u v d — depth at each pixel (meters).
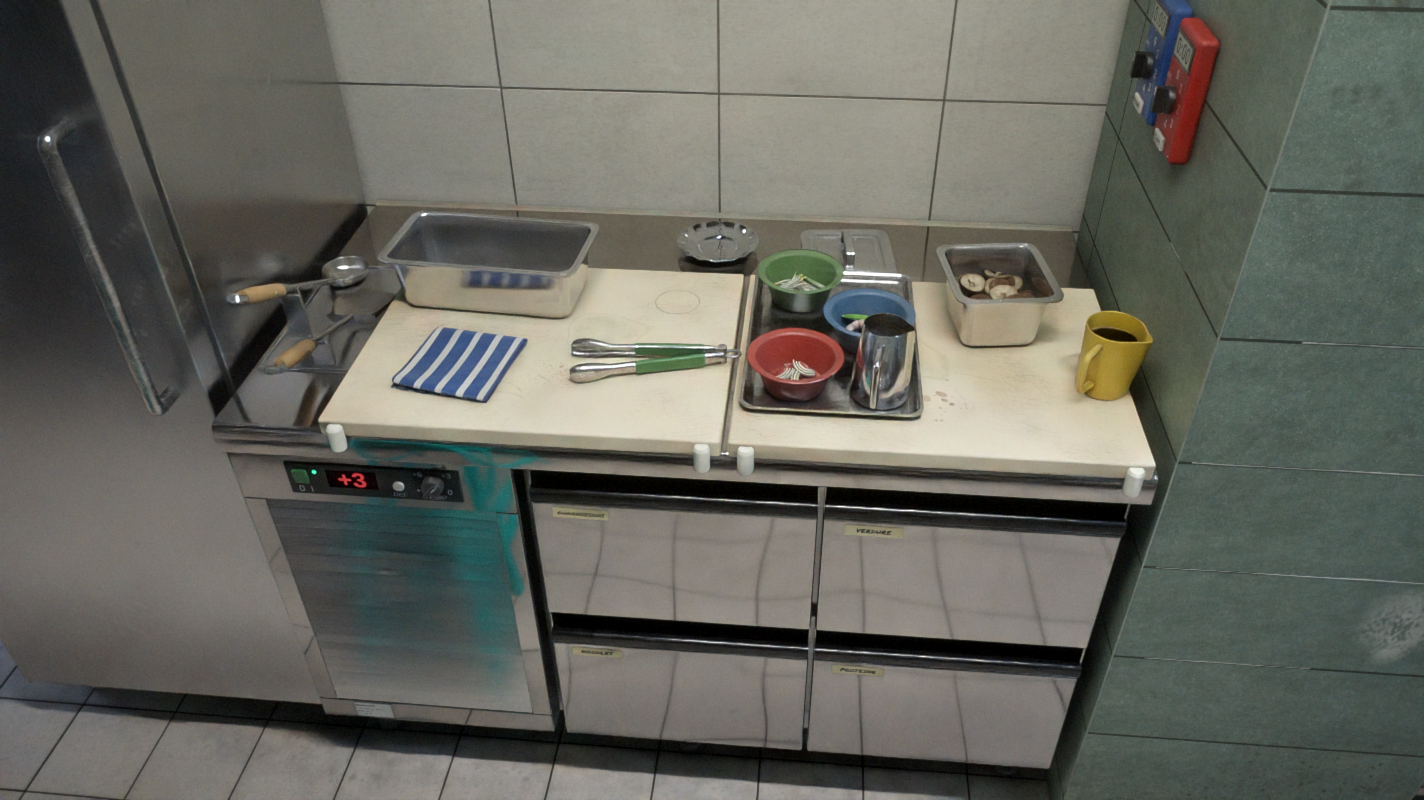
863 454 1.454
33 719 2.165
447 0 1.855
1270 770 1.802
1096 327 1.539
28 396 1.614
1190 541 1.506
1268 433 1.381
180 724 2.154
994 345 1.633
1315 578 1.527
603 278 1.812
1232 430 1.383
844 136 1.939
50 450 1.680
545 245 1.783
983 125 1.901
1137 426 1.485
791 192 2.016
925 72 1.854
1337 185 1.170
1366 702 1.676
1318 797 1.835
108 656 1.999
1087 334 1.498
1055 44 1.804
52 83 1.295
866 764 2.070
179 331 1.511
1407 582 1.515
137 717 2.168
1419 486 1.410
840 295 1.661
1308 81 1.106
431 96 1.966
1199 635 1.619
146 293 1.475
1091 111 1.868
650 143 1.982
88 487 1.724
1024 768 2.060
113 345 1.538
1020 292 1.664
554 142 1.999
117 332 1.446
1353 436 1.371
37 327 1.531
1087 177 1.942
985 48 1.819
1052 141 1.907
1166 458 1.465
